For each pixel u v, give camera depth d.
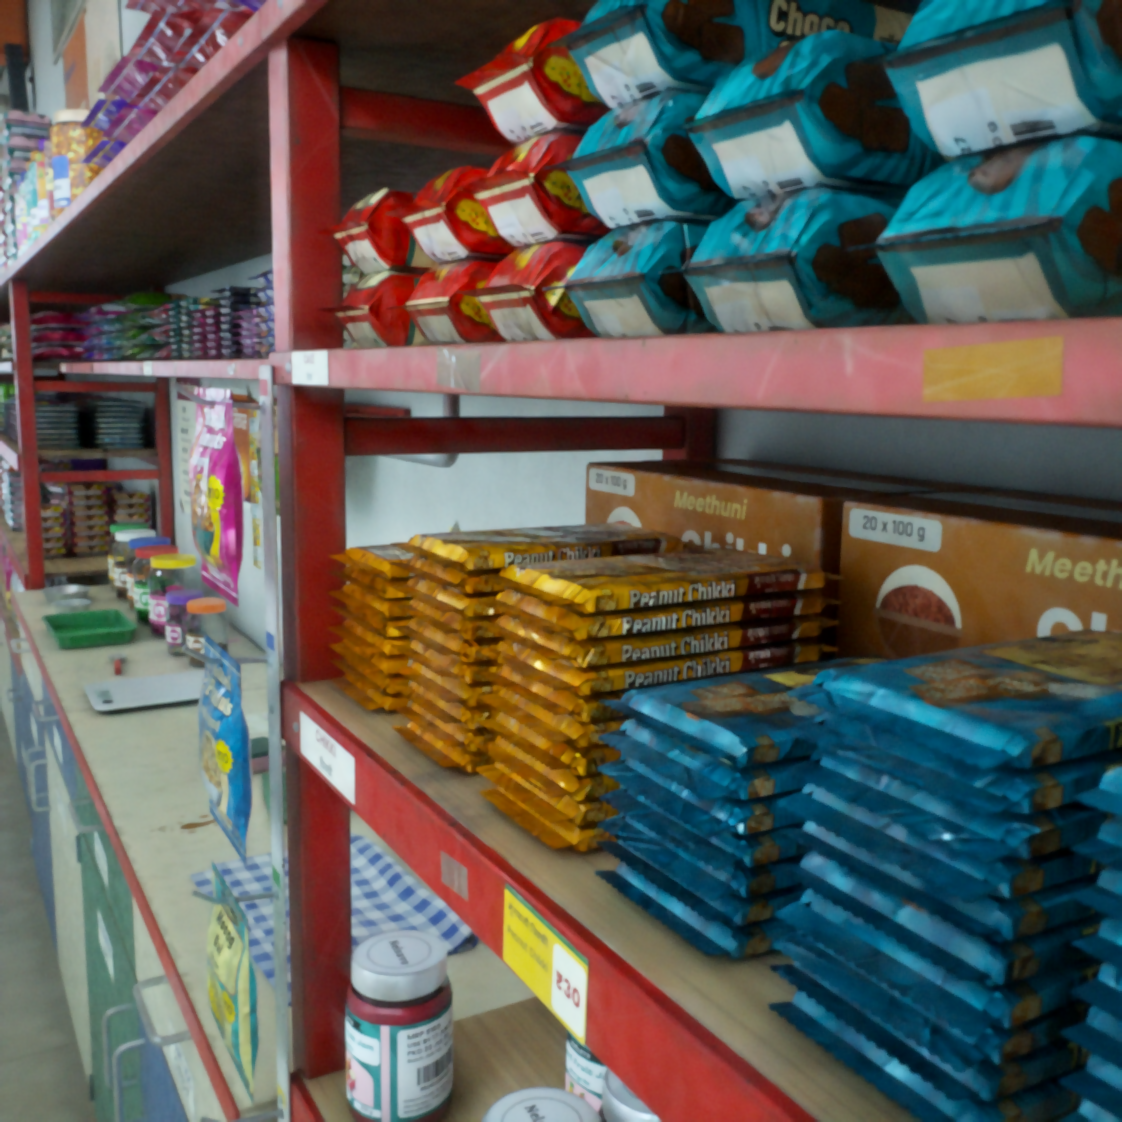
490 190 0.558
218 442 0.744
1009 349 0.254
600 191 0.484
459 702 0.637
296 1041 0.877
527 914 0.485
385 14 0.699
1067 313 0.299
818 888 0.364
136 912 1.398
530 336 0.562
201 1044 0.993
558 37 0.518
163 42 1.259
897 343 0.283
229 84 0.861
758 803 0.426
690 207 0.460
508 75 0.534
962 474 0.746
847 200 0.378
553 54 0.520
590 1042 0.445
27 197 2.472
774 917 0.444
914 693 0.344
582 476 1.175
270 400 0.775
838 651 0.633
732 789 0.418
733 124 0.393
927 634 0.576
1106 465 0.655
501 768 0.583
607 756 0.521
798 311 0.381
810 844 0.366
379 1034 0.782
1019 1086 0.331
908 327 0.281
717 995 0.408
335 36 0.747
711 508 0.726
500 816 0.571
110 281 2.855
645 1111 0.640
